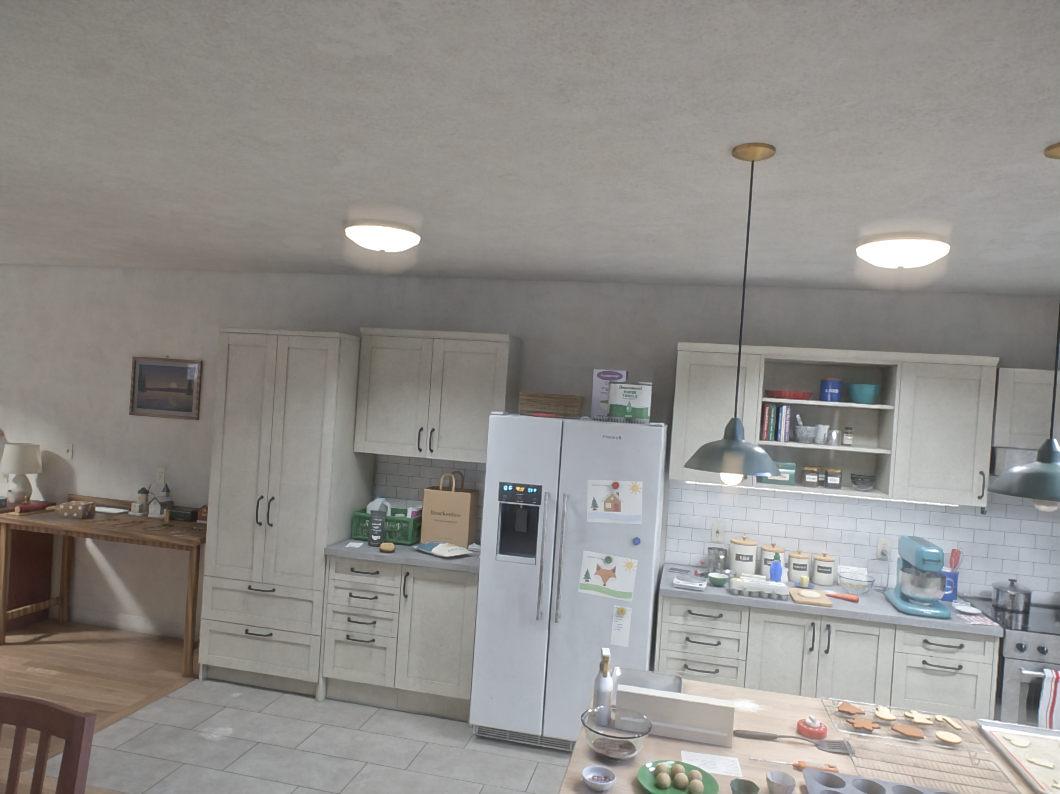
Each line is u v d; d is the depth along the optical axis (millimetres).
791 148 2054
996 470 3700
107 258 4908
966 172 2154
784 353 3973
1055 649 3423
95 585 5326
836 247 3207
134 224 3718
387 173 2548
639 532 3695
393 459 4825
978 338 4078
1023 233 2778
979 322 4077
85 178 2883
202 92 1931
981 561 4065
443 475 4499
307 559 4302
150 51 1706
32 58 1788
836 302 4240
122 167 2692
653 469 3682
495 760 3730
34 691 4170
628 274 4210
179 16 1530
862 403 3989
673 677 2521
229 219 3454
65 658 4673
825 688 3678
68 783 1951
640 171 2344
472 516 4536
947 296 4113
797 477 4243
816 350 3921
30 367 5461
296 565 4317
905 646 3599
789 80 1638
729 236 3135
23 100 2077
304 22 1521
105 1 1488
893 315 4173
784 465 4035
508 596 3841
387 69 1718
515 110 1913
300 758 3622
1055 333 3996
